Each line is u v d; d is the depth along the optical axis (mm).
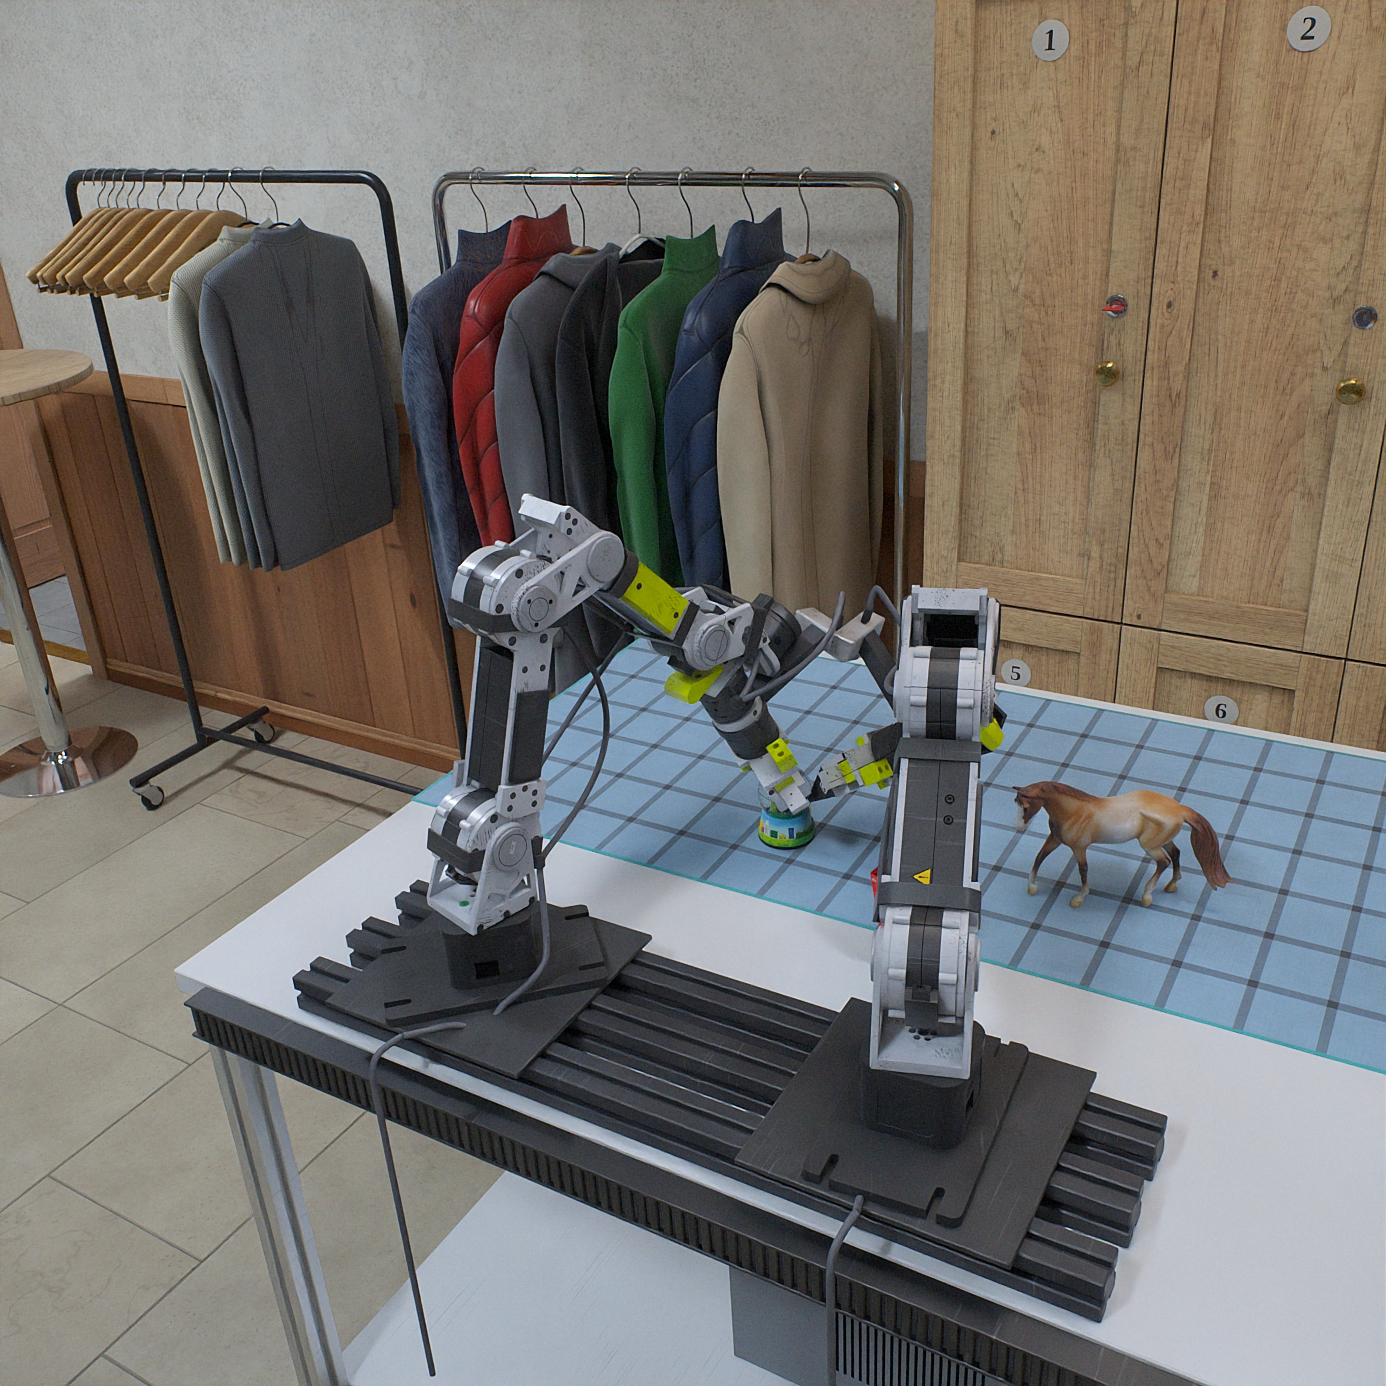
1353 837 1551
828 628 1501
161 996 2884
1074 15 1716
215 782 3709
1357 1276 1028
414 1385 1755
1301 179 1661
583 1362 1772
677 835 1633
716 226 2634
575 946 1355
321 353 2941
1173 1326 998
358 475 3106
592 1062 1226
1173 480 1878
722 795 1711
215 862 3345
